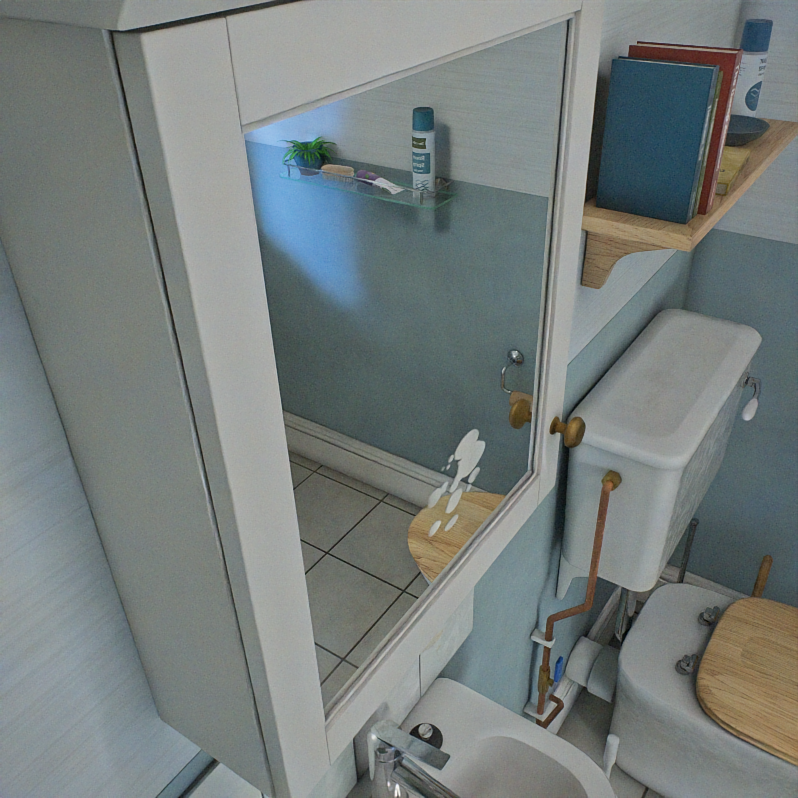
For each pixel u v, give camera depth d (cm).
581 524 143.5
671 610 183.1
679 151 101.4
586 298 127.1
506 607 140.8
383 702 105.1
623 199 108.8
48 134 36.1
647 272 152.0
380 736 94.2
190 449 42.5
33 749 56.8
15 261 43.5
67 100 34.1
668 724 169.7
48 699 56.6
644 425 131.6
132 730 65.3
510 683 158.3
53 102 34.7
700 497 160.9
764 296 174.7
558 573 163.7
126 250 37.0
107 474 50.0
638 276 147.8
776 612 175.6
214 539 45.9
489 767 114.3
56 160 36.7
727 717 155.4
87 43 31.6
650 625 179.7
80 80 32.9
